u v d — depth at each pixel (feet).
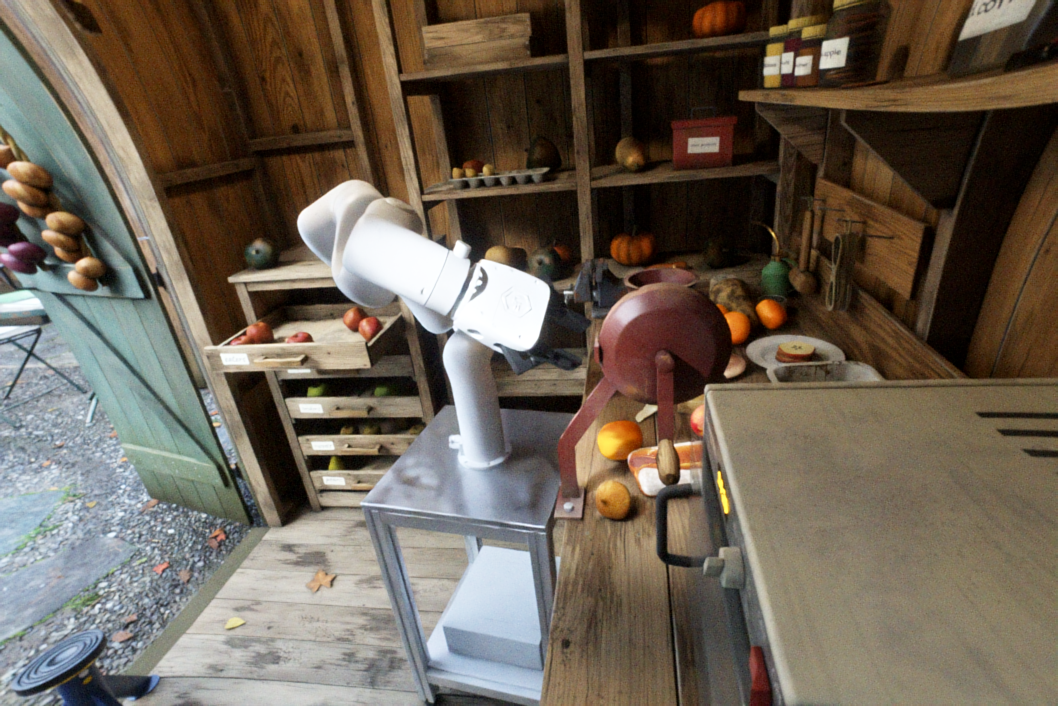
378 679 5.078
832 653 0.892
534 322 2.211
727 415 1.563
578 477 2.876
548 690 1.854
